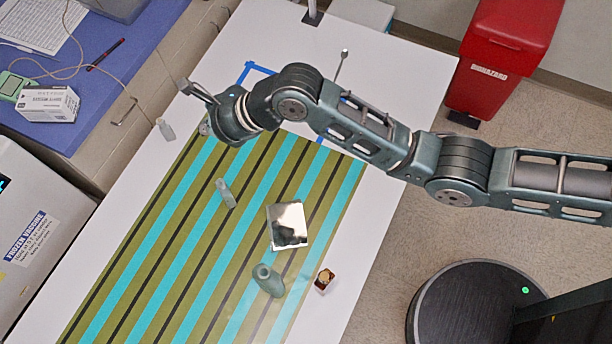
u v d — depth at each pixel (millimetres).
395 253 1960
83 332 1133
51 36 1370
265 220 1234
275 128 641
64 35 1369
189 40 1601
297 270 1174
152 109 1564
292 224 1196
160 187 1288
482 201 632
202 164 1312
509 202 615
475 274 1665
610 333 990
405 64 1428
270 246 1191
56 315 1155
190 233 1228
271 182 1279
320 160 1301
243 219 1238
